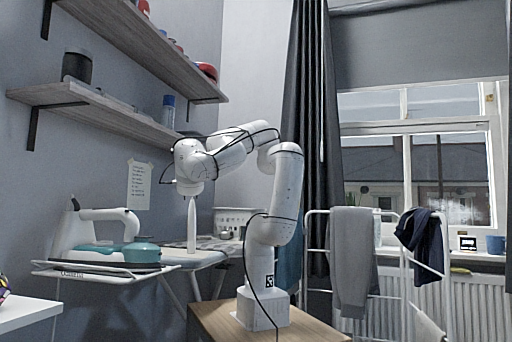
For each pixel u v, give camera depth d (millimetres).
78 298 987
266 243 751
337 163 1621
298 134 1755
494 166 1682
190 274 968
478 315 1440
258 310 725
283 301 757
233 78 2101
